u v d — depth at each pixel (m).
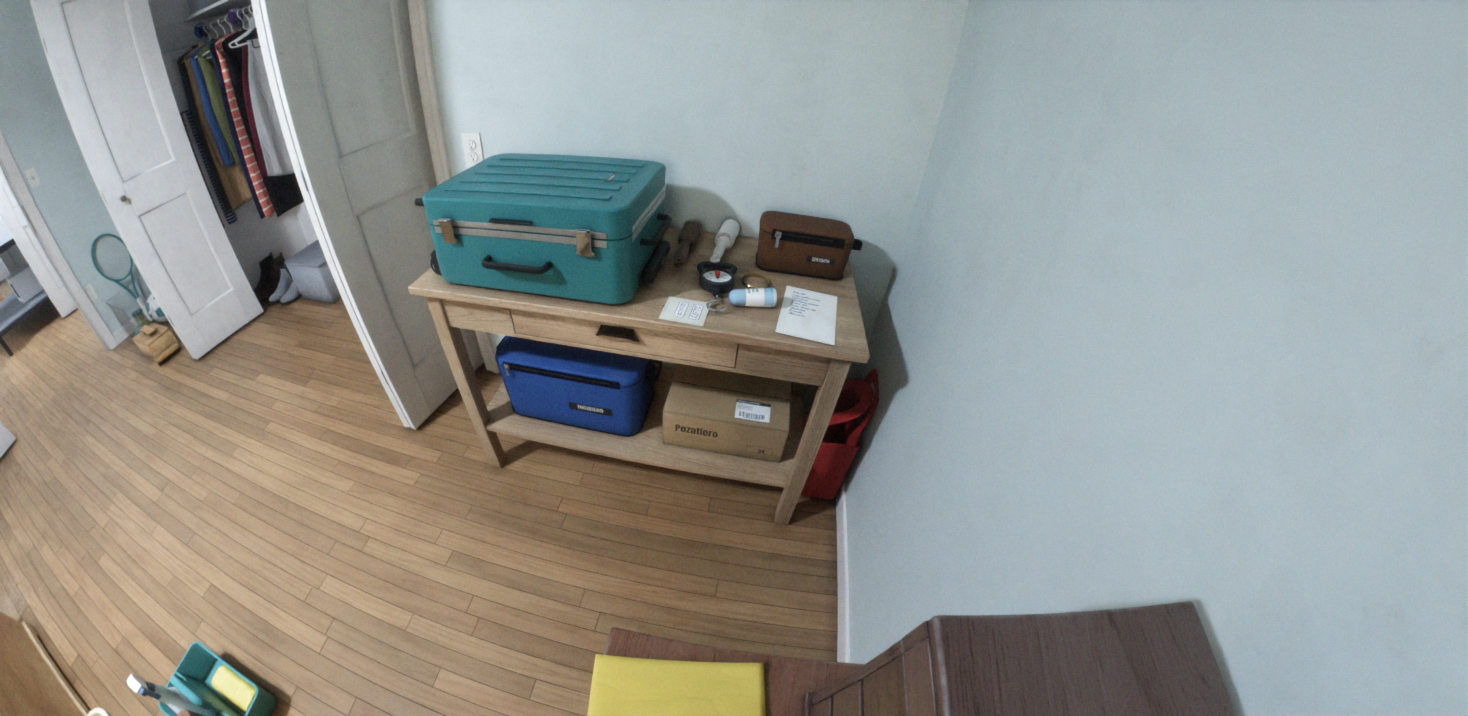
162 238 1.348
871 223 1.208
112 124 0.950
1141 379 0.350
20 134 0.799
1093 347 0.431
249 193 1.852
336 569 1.096
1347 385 0.142
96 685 0.545
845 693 0.258
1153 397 0.331
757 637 1.127
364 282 1.173
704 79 1.031
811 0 0.869
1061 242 0.508
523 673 0.987
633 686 0.336
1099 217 0.430
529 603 1.139
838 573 1.275
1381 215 0.114
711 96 1.057
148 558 0.906
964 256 0.816
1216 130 0.251
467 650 1.007
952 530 0.695
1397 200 0.101
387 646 0.965
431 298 1.023
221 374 1.629
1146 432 0.333
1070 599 0.383
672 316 0.950
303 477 1.314
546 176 0.956
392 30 0.957
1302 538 0.157
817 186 1.169
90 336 1.684
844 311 1.025
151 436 1.273
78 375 1.418
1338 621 0.114
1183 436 0.287
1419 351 0.093
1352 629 0.103
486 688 0.940
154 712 0.589
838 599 1.212
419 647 0.984
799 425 1.458
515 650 1.031
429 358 1.535
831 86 0.994
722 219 1.277
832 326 0.972
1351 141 0.127
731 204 1.243
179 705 0.570
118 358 1.584
